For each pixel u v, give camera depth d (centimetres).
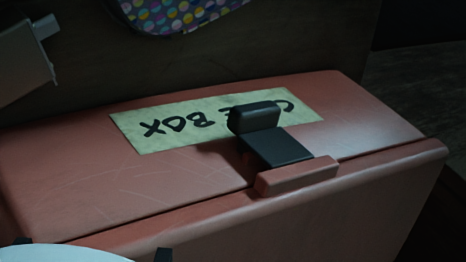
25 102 32.6
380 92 53.6
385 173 33.3
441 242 49.1
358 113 38.3
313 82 41.1
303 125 35.9
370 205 35.2
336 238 36.0
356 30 42.1
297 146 31.6
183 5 29.5
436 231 49.3
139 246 26.2
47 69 28.5
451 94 55.2
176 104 36.0
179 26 30.5
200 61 37.0
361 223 36.4
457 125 50.4
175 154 31.9
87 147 31.7
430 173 37.0
